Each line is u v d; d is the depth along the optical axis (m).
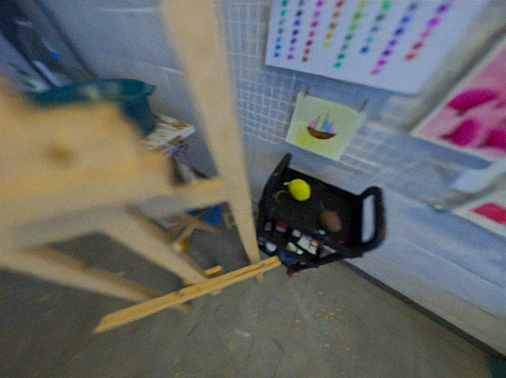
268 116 0.520
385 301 0.879
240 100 0.570
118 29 0.691
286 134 0.554
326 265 1.005
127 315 0.366
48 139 0.084
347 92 0.362
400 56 0.253
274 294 0.880
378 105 0.342
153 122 0.616
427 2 0.206
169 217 0.312
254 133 0.649
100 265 0.928
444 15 0.204
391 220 0.535
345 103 0.380
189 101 0.757
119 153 0.098
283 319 0.804
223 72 0.116
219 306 0.828
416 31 0.227
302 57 0.337
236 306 0.832
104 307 0.792
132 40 0.689
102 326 0.340
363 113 0.352
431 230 0.471
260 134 0.632
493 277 0.448
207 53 0.105
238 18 0.369
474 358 0.718
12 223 0.095
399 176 0.423
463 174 0.309
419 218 0.466
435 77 0.266
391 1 0.224
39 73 1.191
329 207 0.507
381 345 0.748
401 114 0.331
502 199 0.303
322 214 0.441
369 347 0.741
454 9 0.197
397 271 0.713
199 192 0.201
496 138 0.252
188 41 0.098
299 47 0.329
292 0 0.288
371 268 0.831
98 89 0.589
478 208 0.338
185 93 0.730
